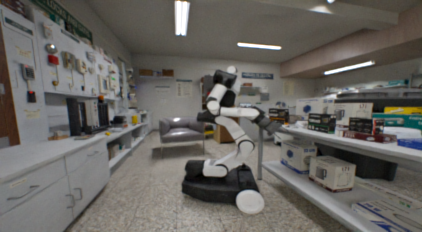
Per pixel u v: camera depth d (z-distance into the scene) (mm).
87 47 2014
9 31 1052
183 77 4864
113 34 3262
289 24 2926
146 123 3937
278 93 5676
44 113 1306
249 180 1204
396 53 3083
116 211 1149
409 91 1424
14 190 632
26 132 1146
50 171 812
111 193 1388
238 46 3992
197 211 1146
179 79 4843
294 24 2927
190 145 3085
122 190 1437
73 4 1996
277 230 968
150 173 1800
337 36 3440
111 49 3135
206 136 4002
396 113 923
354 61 3627
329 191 1062
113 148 1964
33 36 1229
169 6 2385
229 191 1176
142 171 1857
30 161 756
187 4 2268
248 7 2141
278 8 2166
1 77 994
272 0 2068
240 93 5348
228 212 1133
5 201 598
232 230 969
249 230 968
